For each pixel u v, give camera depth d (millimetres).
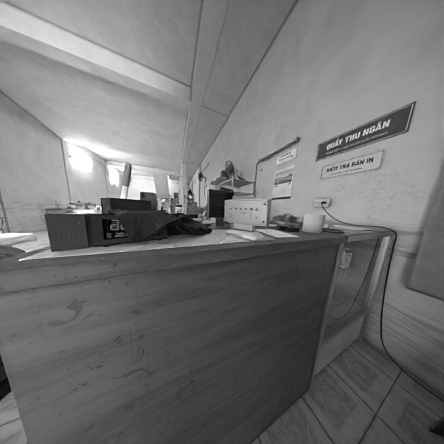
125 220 221
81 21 1694
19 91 2832
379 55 788
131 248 216
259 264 317
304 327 479
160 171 8143
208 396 323
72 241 189
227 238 326
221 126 3322
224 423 372
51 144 3979
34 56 2131
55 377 181
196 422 321
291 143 1361
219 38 1615
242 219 346
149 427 264
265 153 1785
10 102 2993
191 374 287
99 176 6497
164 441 288
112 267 171
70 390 192
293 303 416
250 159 2139
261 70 1843
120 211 235
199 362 290
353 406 568
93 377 202
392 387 637
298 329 462
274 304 373
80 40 1858
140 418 251
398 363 735
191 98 2538
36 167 3538
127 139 4425
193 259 218
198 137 3887
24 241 1682
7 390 417
